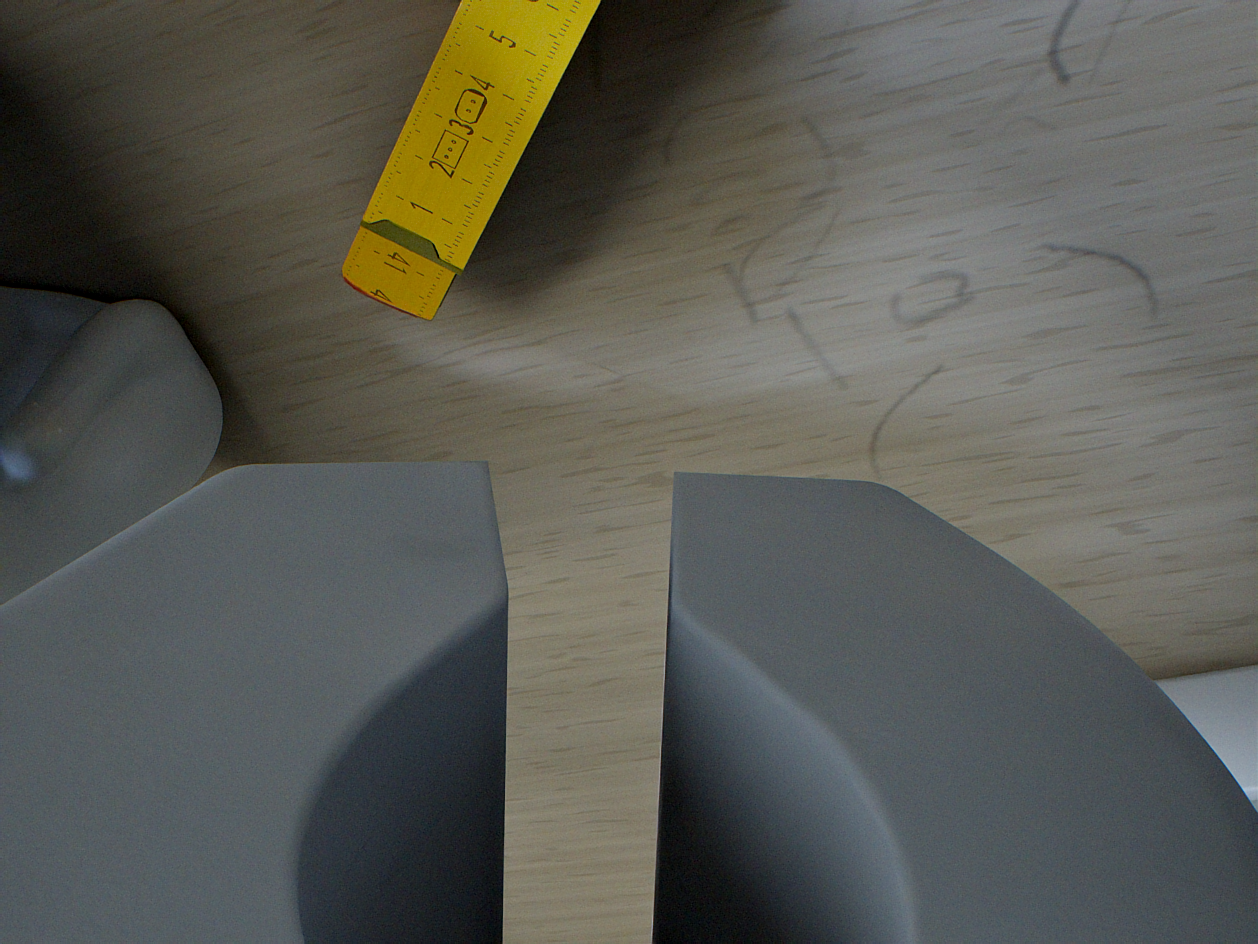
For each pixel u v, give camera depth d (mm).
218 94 495
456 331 523
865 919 149
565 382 524
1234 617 510
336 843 152
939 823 145
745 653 161
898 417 501
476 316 518
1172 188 439
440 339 526
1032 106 436
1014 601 170
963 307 475
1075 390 481
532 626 584
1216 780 150
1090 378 477
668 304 499
